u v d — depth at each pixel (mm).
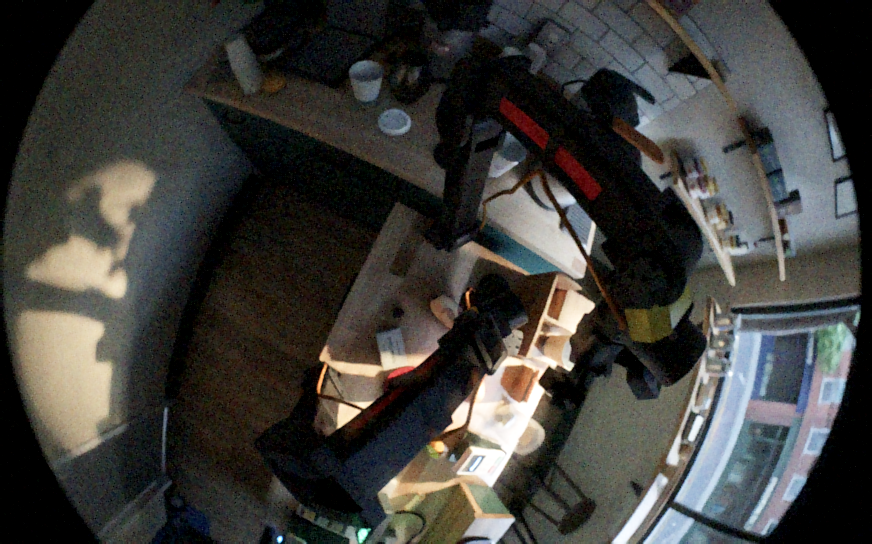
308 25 599
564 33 473
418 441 183
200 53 447
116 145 318
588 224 716
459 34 476
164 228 732
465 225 449
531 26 527
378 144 606
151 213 621
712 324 757
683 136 542
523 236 667
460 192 358
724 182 533
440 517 508
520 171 692
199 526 800
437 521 505
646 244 135
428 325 585
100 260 392
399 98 618
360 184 857
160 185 617
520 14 501
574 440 1426
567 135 158
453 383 232
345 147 601
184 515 781
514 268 650
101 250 389
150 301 745
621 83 428
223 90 514
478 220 736
